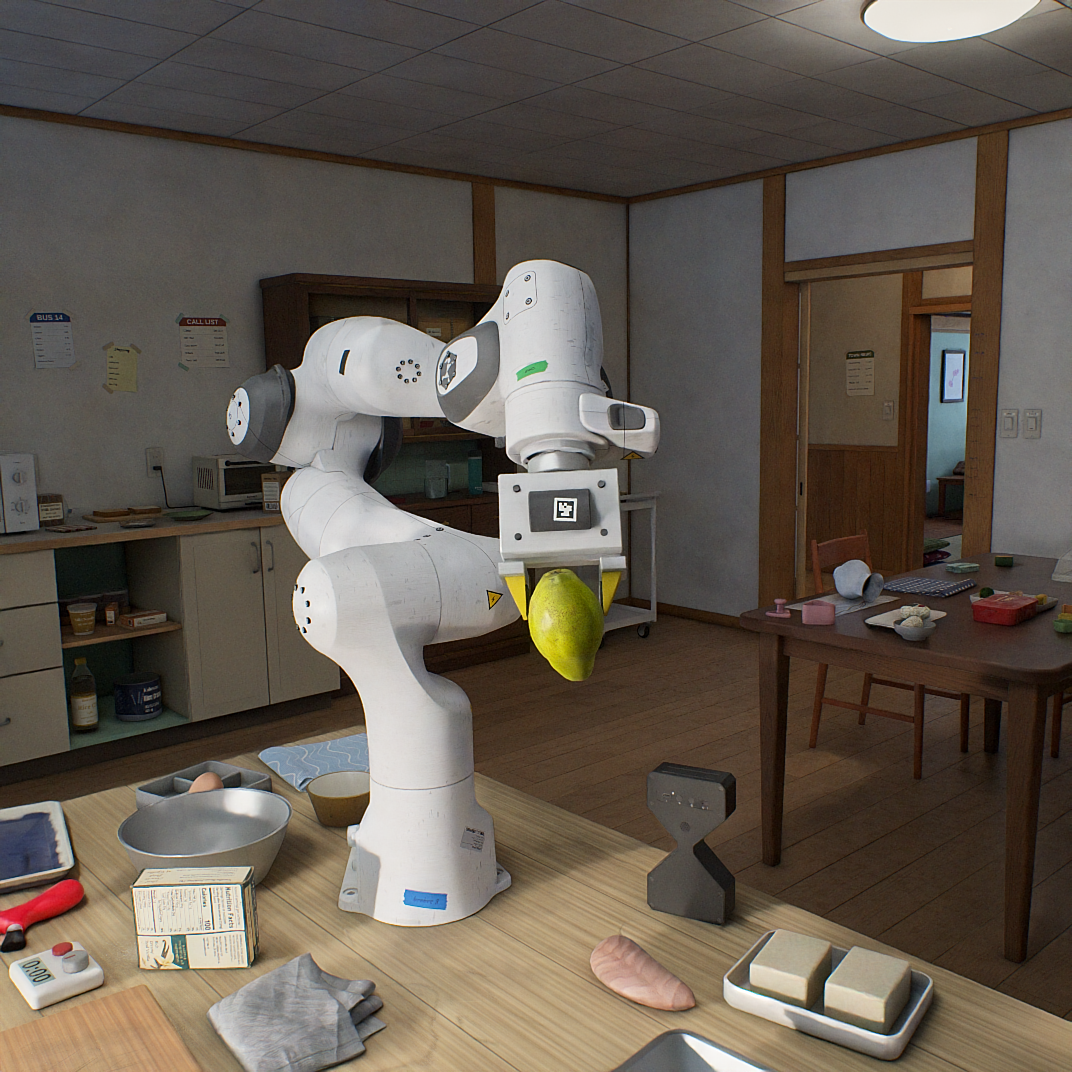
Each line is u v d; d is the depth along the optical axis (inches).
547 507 33.46
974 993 37.09
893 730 167.85
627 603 263.93
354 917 43.26
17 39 131.67
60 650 151.52
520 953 40.27
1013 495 189.36
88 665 177.13
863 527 296.98
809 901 113.01
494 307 37.52
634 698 187.67
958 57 146.12
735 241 228.89
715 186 230.42
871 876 118.46
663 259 244.67
